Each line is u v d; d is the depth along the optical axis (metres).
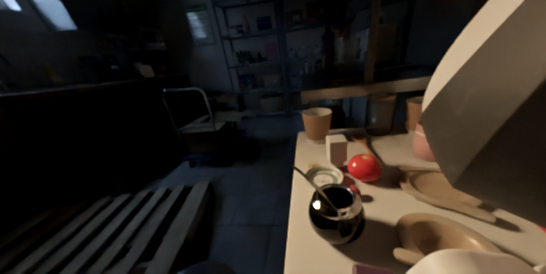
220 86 3.789
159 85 3.072
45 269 1.142
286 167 1.951
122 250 1.203
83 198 1.911
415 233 0.323
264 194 1.613
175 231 1.223
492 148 0.052
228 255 1.163
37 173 1.795
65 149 1.959
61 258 1.186
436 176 0.461
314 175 0.506
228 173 1.978
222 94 3.730
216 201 1.608
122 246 1.190
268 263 1.090
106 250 1.178
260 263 1.095
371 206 0.404
